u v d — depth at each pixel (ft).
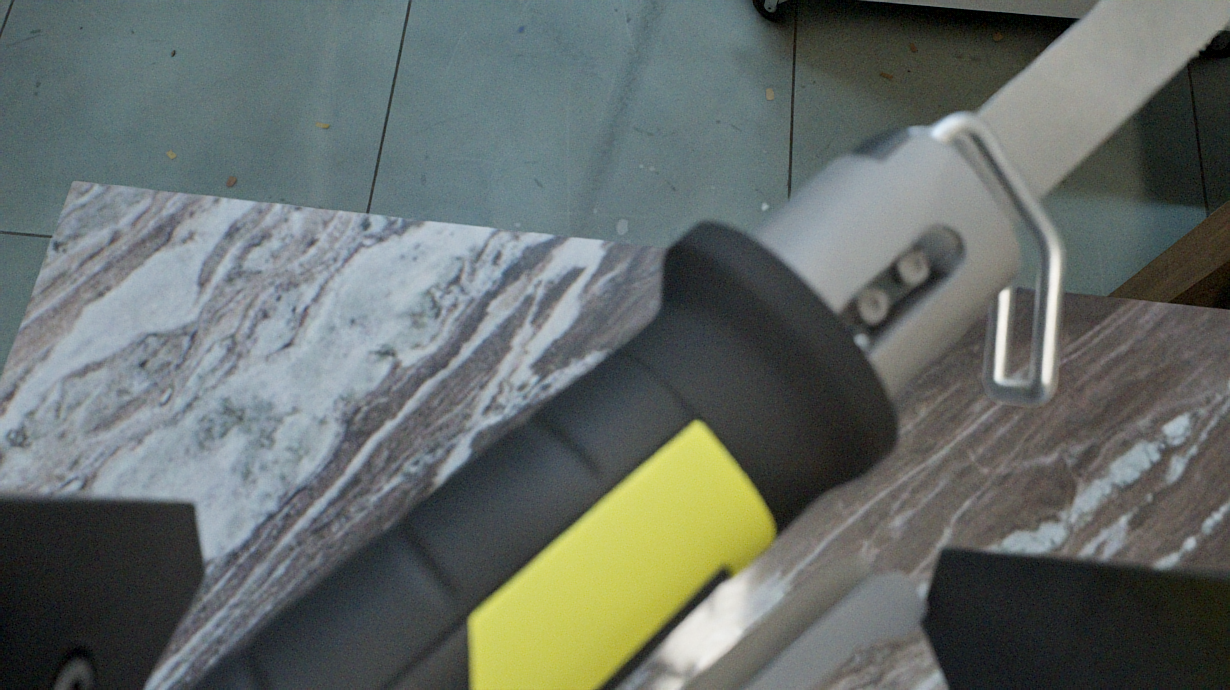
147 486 0.973
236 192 4.237
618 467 0.305
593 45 4.534
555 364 1.025
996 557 0.317
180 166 4.277
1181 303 3.441
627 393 0.316
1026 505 0.981
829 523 0.971
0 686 0.233
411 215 4.212
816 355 0.314
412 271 1.059
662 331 0.333
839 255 0.336
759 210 4.248
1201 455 1.002
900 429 1.006
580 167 4.308
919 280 0.353
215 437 0.992
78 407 1.000
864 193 0.346
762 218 4.234
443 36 4.538
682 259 0.340
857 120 4.415
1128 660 0.243
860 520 0.973
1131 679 0.241
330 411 1.003
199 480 0.976
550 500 0.301
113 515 0.285
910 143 0.354
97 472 0.977
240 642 0.923
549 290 1.054
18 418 0.996
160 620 0.325
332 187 4.253
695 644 0.929
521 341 1.033
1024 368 1.032
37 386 1.008
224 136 4.333
